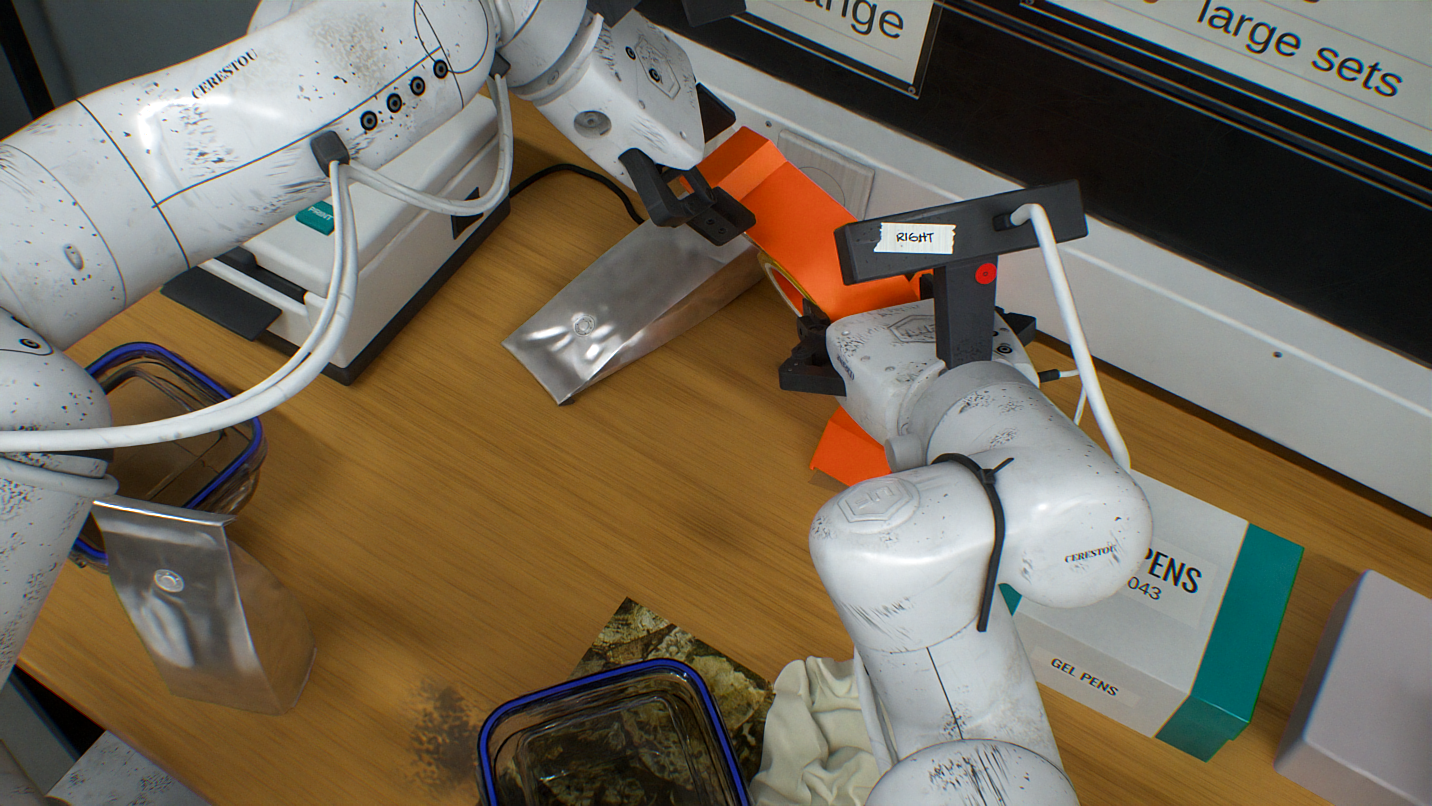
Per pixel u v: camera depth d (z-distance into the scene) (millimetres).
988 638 626
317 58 565
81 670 928
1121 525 610
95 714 913
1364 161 851
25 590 507
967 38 951
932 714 639
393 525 1007
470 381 1089
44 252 528
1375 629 936
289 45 561
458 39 610
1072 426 653
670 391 1093
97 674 927
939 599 604
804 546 1013
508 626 963
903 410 729
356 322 1034
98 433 462
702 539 1013
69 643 940
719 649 960
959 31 951
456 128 1068
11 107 2024
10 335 490
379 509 1015
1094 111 936
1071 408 1103
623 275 1097
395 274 1054
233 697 896
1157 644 896
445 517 1013
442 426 1062
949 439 677
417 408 1071
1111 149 949
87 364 1081
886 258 674
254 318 1022
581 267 1168
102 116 556
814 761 881
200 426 472
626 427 1070
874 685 664
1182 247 974
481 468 1041
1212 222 946
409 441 1052
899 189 1046
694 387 1097
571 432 1064
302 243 988
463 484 1031
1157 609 911
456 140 1061
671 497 1033
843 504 622
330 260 980
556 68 741
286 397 488
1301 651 982
